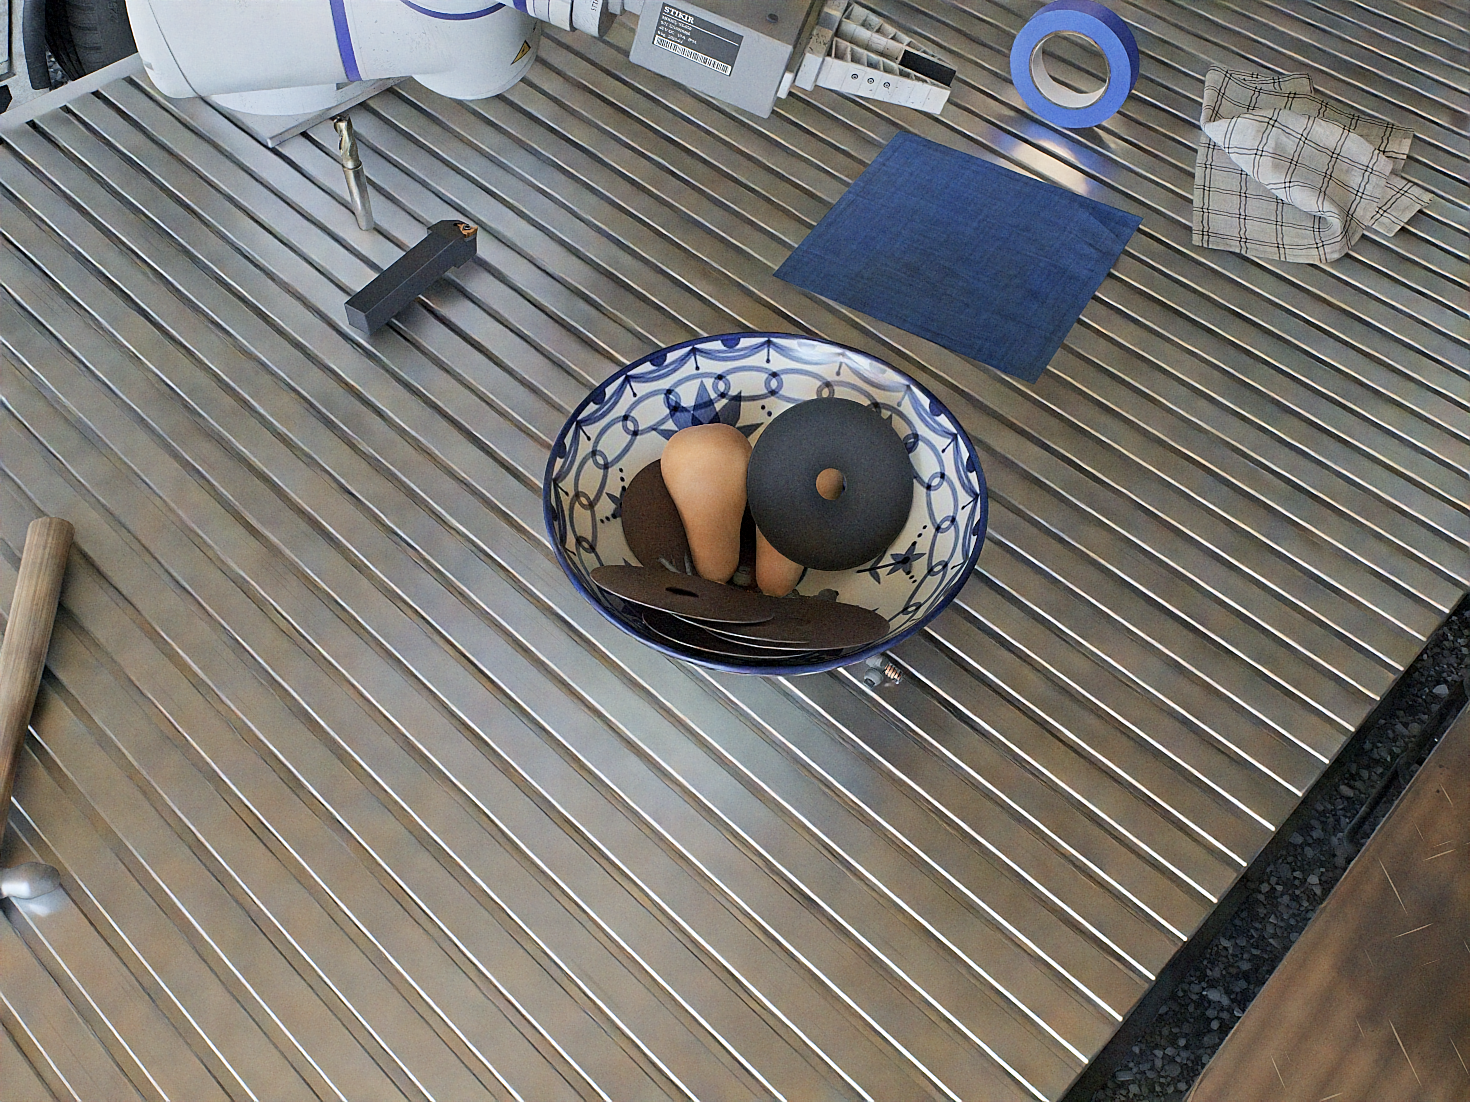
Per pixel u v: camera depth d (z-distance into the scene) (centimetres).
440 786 95.1
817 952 88.3
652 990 87.8
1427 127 143.0
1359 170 135.9
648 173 136.3
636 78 146.0
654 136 140.0
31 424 114.8
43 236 129.2
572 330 124.0
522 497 110.8
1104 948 89.8
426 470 112.4
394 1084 82.9
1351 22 155.4
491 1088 84.0
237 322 122.6
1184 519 110.5
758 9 75.7
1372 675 101.8
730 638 88.9
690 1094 82.9
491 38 87.6
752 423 108.6
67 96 143.0
